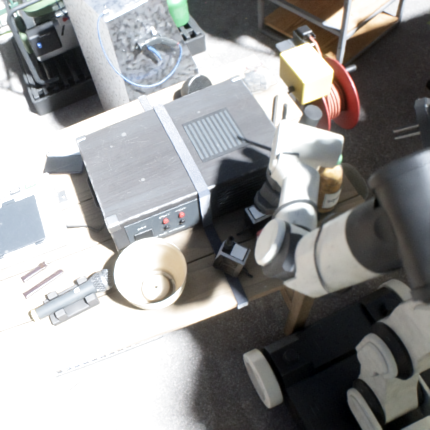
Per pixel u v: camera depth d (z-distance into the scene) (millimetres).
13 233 1346
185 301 1153
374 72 2057
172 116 1239
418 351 904
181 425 1680
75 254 1323
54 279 1308
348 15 1838
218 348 1764
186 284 1172
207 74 1457
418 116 927
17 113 2731
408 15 2132
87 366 1917
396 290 1445
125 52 1727
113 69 1867
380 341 993
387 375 1000
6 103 2802
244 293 1105
